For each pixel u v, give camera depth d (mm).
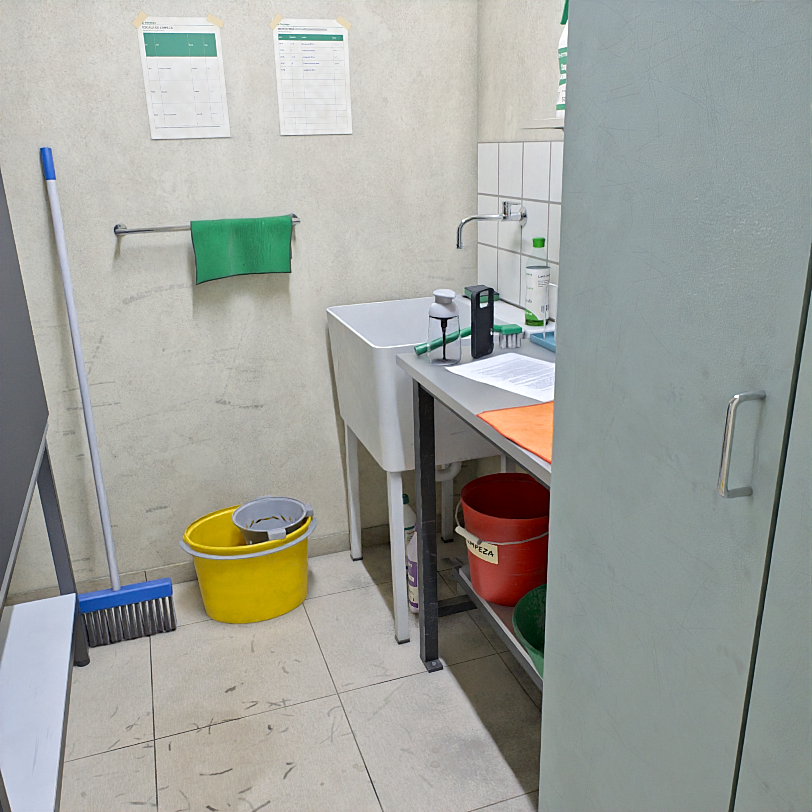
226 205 2157
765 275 665
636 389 870
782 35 614
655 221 797
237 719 1866
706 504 781
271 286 2268
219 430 2353
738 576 750
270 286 2267
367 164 2248
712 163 708
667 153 765
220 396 2321
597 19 845
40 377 1833
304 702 1915
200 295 2210
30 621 1888
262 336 2306
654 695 920
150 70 1992
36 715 1571
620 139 835
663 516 854
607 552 978
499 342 1837
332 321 2214
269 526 2371
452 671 2009
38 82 1921
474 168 2357
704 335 750
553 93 1885
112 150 2022
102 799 1649
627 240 848
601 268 903
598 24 844
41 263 2050
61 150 1984
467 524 1794
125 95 1992
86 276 2096
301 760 1735
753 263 677
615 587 971
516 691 1929
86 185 2027
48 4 1878
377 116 2215
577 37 886
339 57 2131
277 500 2370
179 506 2388
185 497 2385
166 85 2014
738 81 665
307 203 2227
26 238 2020
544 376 1593
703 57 700
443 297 1638
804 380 641
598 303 919
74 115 1969
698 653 827
